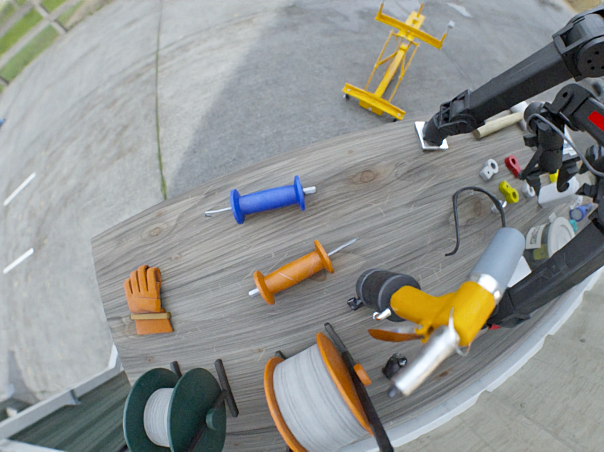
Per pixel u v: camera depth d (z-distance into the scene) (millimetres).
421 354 144
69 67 1667
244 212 396
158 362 387
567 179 278
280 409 219
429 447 227
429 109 1452
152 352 391
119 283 414
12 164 1433
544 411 162
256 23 1618
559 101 203
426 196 448
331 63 1513
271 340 402
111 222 1307
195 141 1398
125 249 427
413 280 293
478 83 1531
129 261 423
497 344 332
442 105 391
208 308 410
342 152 462
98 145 1417
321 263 373
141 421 215
